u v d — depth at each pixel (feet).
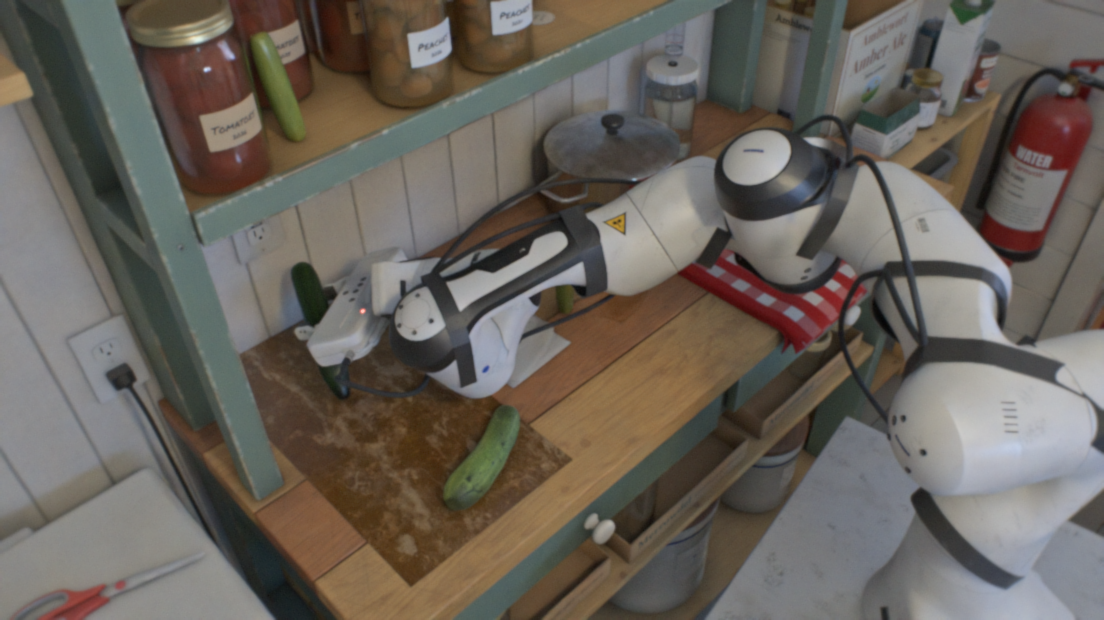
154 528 3.546
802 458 6.869
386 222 4.421
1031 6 6.355
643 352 4.118
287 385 3.994
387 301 3.414
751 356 4.105
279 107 3.001
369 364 4.086
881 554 3.339
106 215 2.996
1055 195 6.442
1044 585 2.920
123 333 3.643
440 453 3.681
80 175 2.993
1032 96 6.648
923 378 2.343
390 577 3.248
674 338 4.186
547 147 4.660
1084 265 6.914
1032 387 2.246
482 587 3.288
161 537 3.514
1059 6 6.222
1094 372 2.283
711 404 4.128
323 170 2.937
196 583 3.355
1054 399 2.236
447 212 4.701
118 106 2.386
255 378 4.031
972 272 2.514
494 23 3.319
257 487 3.470
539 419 3.817
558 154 4.580
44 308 3.373
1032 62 6.539
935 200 2.729
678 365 4.049
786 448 6.006
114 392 3.747
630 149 4.537
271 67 2.916
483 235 4.830
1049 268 7.198
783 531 3.423
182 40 2.514
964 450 2.201
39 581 3.374
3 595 3.331
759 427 5.259
